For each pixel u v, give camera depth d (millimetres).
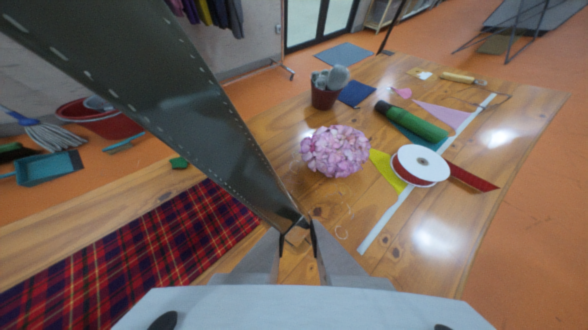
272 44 2308
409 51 2845
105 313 310
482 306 940
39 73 1358
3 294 332
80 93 1506
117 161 1366
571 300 1000
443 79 829
